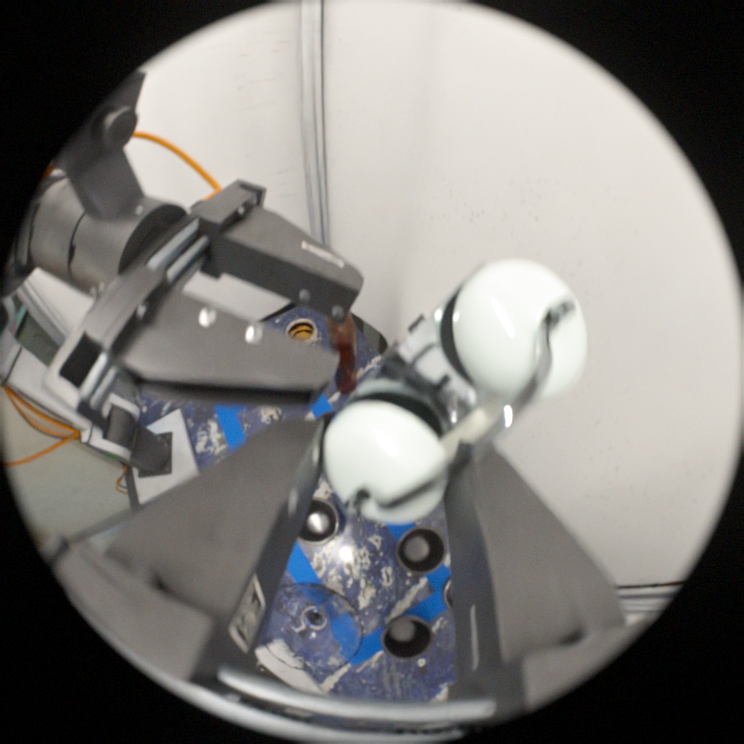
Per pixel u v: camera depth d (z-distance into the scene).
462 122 0.181
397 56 0.186
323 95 0.296
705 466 0.101
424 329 0.089
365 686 0.235
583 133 0.107
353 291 0.121
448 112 0.182
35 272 0.206
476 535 0.057
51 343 0.731
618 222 0.122
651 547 0.174
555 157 0.143
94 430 0.264
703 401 0.101
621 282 0.148
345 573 0.354
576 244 0.160
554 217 0.170
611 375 0.192
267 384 0.084
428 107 0.200
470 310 0.075
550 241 0.183
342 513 0.410
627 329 0.162
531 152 0.158
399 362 0.092
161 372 0.069
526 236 0.211
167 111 0.208
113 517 0.816
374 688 0.232
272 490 0.061
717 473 0.090
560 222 0.166
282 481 0.064
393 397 0.097
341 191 0.420
